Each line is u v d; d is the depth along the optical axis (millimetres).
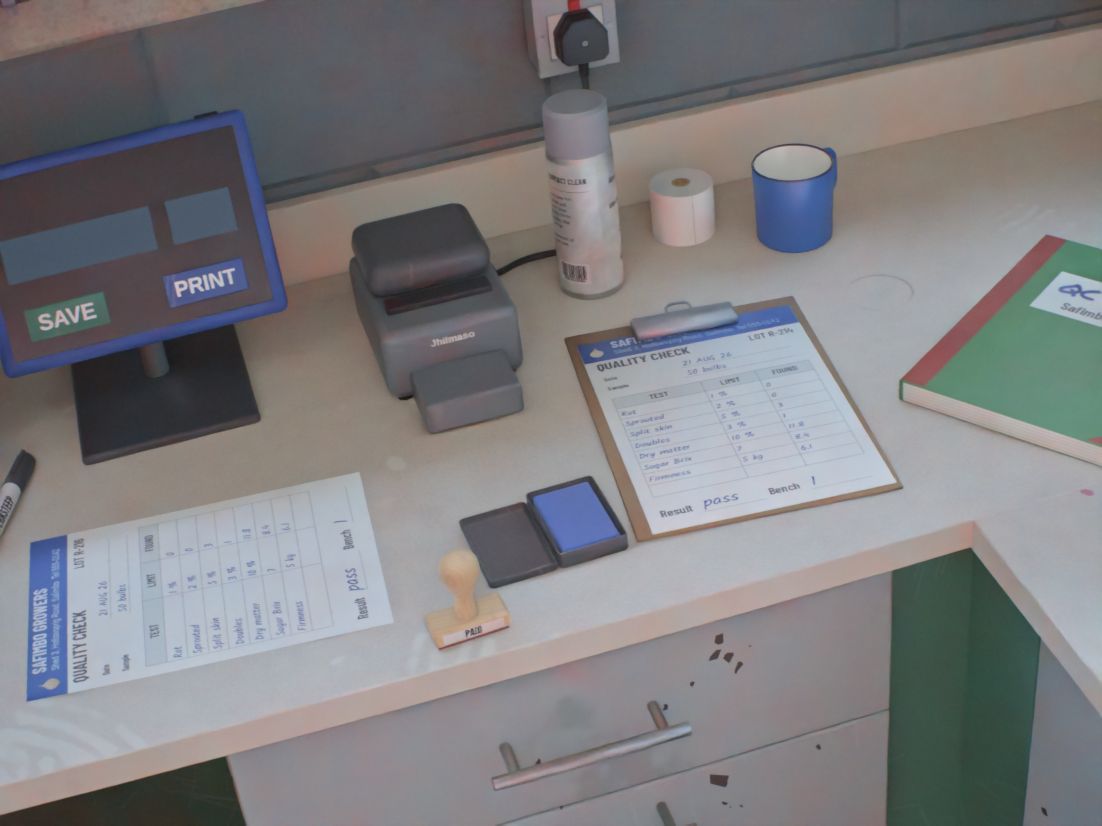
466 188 1870
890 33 1939
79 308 1616
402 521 1527
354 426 1650
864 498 1487
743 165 1950
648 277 1811
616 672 1462
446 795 1483
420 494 1555
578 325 1751
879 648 1537
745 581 1418
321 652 1401
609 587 1429
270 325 1812
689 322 1706
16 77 1690
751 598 1425
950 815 1729
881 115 1965
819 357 1653
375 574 1471
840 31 1921
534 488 1545
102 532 1556
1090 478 1476
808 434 1558
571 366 1693
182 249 1630
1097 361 1573
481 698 1436
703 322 1707
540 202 1904
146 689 1385
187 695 1375
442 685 1382
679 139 1910
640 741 1454
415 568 1474
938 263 1777
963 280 1747
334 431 1646
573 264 1766
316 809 1451
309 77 1779
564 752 1495
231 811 2230
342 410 1673
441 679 1378
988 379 1568
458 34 1800
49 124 1725
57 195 1599
